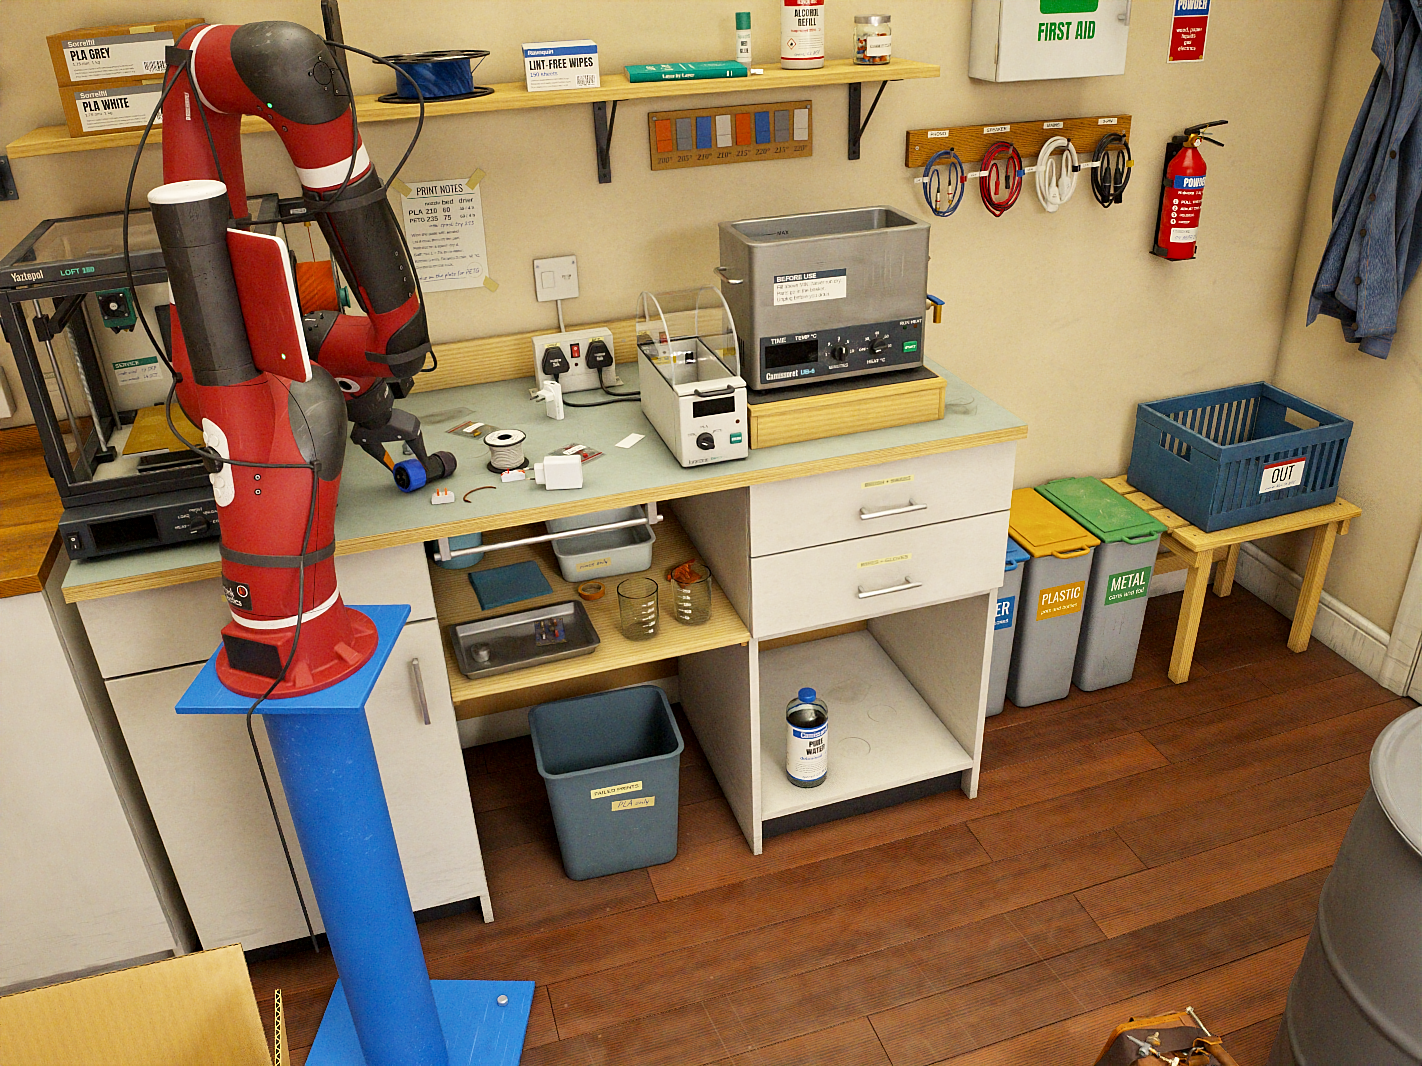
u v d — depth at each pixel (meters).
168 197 1.162
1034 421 2.773
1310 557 2.778
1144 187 2.572
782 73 2.020
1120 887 2.207
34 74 1.820
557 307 2.280
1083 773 2.511
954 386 2.174
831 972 2.055
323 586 1.406
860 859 2.306
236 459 1.299
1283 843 2.289
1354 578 2.798
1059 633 2.646
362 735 1.534
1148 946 2.073
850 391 1.964
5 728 1.739
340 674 1.418
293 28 1.253
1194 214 2.530
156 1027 0.778
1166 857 2.272
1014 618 2.579
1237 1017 1.924
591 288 2.284
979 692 2.319
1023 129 2.395
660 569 2.270
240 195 1.411
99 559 1.674
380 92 2.001
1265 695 2.733
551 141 2.131
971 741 2.395
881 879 2.255
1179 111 2.511
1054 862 2.275
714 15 2.117
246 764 1.848
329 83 1.281
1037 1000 1.979
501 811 2.472
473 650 1.991
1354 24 2.492
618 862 2.277
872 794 2.410
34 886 1.879
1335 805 2.380
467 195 2.127
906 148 2.349
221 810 1.872
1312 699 2.710
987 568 2.147
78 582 1.613
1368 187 2.354
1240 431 2.908
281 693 1.388
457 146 2.083
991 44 2.217
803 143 2.273
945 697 2.484
